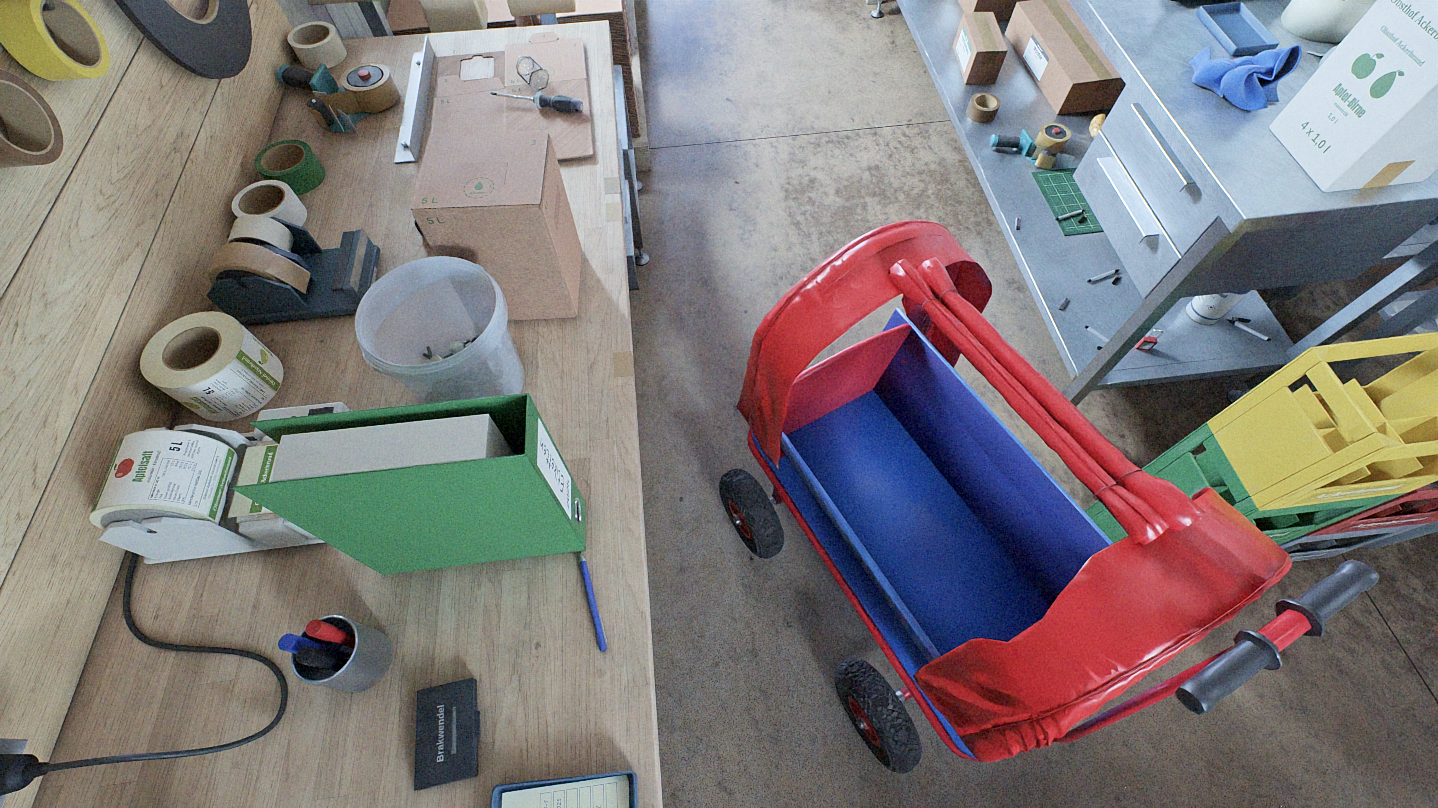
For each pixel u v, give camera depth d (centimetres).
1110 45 153.8
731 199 254.8
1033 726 91.7
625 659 85.2
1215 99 140.7
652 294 231.3
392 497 69.8
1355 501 131.5
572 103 137.1
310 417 67.7
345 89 138.2
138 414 97.8
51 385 85.4
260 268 104.9
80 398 89.1
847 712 159.5
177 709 83.2
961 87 249.5
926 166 262.8
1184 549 85.5
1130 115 149.8
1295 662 168.1
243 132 129.9
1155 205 149.6
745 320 225.0
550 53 150.5
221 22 121.3
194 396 97.3
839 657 169.5
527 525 81.5
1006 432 140.2
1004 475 144.1
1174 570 83.9
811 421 168.1
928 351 152.3
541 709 82.4
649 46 306.1
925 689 120.0
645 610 88.3
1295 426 119.2
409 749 80.4
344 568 91.8
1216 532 87.8
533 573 91.1
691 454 199.4
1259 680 166.1
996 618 143.2
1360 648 169.8
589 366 108.5
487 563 91.9
